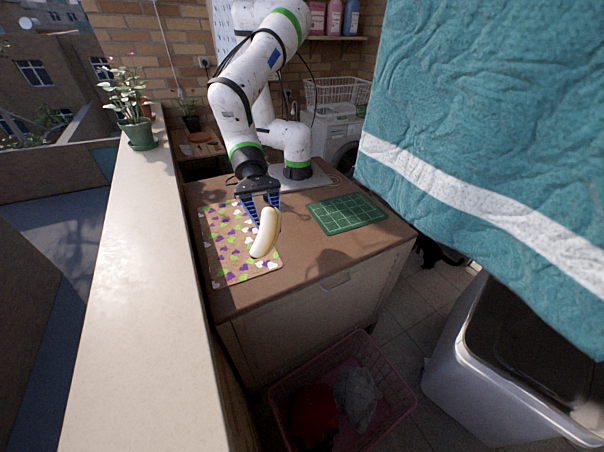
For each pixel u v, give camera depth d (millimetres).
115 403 375
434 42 306
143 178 912
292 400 1106
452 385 951
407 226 918
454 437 1102
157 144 1139
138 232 678
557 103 229
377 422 1131
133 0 1423
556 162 243
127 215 736
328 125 1943
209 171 2157
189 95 1831
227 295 662
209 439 346
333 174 1227
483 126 278
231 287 683
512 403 788
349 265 777
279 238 846
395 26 341
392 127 404
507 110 256
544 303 279
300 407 1006
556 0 205
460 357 825
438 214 365
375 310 1224
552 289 269
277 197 641
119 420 359
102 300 511
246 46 847
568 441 1105
